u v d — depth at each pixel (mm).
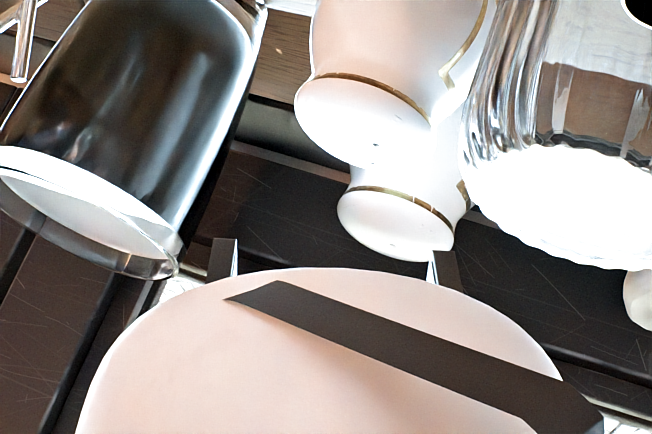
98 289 394
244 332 117
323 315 114
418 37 246
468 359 98
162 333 123
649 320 293
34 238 421
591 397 363
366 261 387
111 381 121
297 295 121
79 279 397
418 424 103
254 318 119
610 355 359
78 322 388
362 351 104
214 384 109
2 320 392
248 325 118
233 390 108
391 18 246
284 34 365
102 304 395
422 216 297
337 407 104
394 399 106
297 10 347
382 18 246
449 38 248
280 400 105
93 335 394
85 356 392
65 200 323
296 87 401
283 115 429
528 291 374
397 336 106
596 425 87
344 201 310
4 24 171
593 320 366
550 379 92
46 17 428
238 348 114
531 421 86
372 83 242
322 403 104
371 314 112
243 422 102
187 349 117
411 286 128
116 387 118
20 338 388
